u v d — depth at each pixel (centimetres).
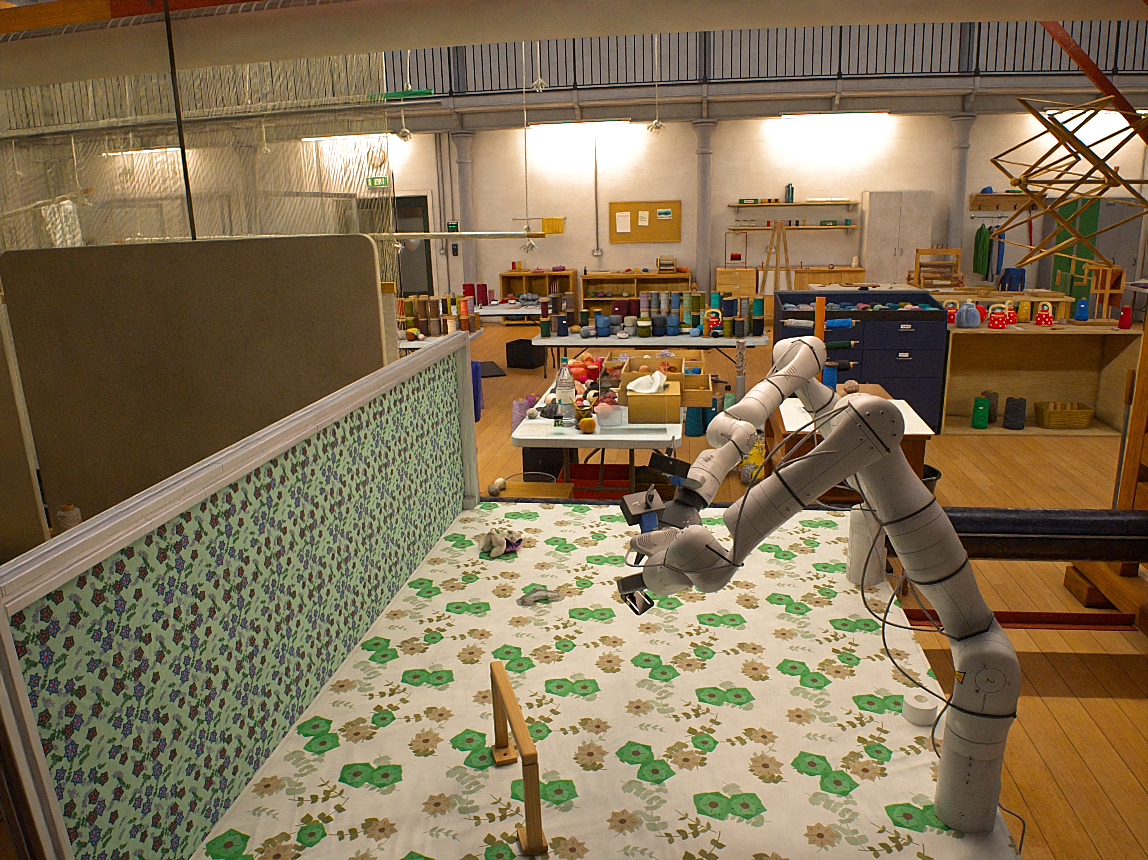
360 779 139.3
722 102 1114.1
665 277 1160.9
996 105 1061.9
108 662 104.4
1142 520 276.3
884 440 110.7
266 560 145.0
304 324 234.6
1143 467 299.9
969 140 1108.4
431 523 237.0
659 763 141.7
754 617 192.1
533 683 167.7
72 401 253.7
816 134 1137.2
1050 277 1099.6
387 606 202.8
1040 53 1305.2
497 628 190.7
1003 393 628.7
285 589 151.9
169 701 117.1
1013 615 301.5
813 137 1138.9
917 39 1329.1
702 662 173.6
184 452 252.4
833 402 189.2
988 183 1119.8
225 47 276.0
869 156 1134.5
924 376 581.1
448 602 204.2
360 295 229.7
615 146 1182.7
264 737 144.0
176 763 118.5
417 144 1223.9
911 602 344.5
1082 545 277.4
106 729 103.7
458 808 131.9
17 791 85.3
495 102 1121.1
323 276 229.8
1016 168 1108.7
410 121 1183.8
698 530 118.0
